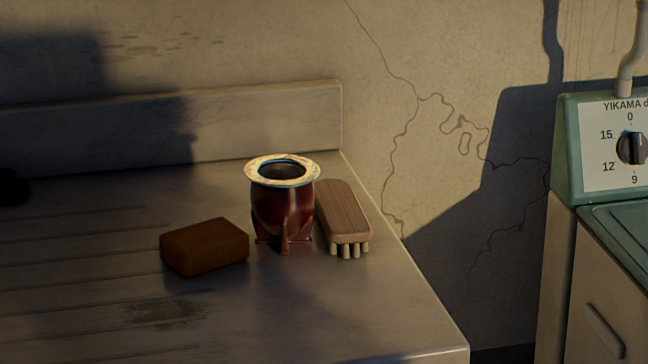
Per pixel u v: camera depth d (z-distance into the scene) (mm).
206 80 1937
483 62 2079
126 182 1905
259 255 1763
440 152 2129
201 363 1552
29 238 1757
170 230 1801
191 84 1932
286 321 1637
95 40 1854
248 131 1970
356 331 1629
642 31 1955
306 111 1987
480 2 2029
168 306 1645
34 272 1690
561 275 2118
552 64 2123
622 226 2000
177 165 1959
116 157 1919
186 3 1873
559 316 2151
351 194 1837
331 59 1989
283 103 1968
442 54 2048
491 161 2169
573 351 2116
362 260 1770
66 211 1824
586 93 2045
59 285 1669
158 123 1916
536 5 2064
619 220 2009
